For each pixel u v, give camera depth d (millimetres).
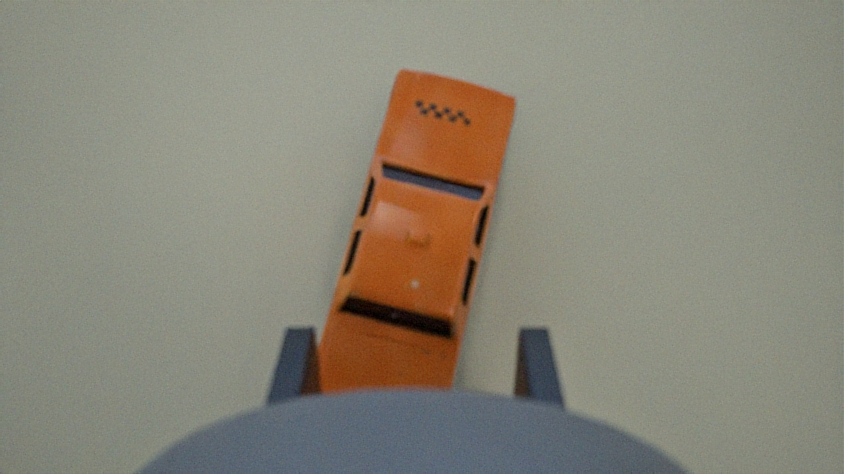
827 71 167
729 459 141
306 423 66
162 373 139
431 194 131
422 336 129
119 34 158
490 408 68
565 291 148
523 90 161
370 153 154
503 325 145
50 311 140
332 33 162
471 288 131
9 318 140
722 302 150
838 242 155
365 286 125
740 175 158
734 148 160
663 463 69
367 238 127
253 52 159
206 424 136
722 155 159
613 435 70
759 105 163
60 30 158
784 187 158
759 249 153
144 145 151
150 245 145
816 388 146
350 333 128
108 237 145
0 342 138
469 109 143
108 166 150
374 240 127
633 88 162
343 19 163
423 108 142
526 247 150
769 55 167
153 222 147
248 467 62
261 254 146
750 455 141
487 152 140
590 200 154
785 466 141
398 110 142
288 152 153
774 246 154
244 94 156
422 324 129
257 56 159
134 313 141
